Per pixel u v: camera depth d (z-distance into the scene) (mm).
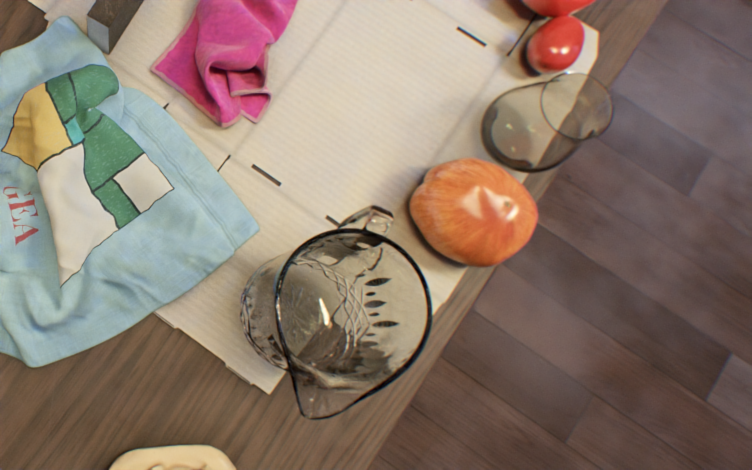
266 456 666
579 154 1608
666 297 1541
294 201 713
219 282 697
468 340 1525
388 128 728
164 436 671
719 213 1577
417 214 675
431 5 755
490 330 1529
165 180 699
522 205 642
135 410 676
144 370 683
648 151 1608
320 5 756
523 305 1540
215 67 736
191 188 714
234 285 696
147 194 699
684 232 1569
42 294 665
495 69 740
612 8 756
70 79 679
